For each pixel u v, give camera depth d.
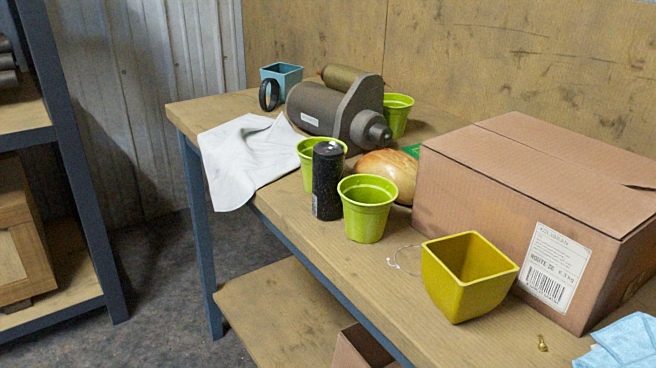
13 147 1.276
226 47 2.156
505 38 1.047
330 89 1.032
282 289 1.587
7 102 1.449
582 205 0.557
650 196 0.589
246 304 1.523
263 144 1.041
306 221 0.790
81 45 1.817
